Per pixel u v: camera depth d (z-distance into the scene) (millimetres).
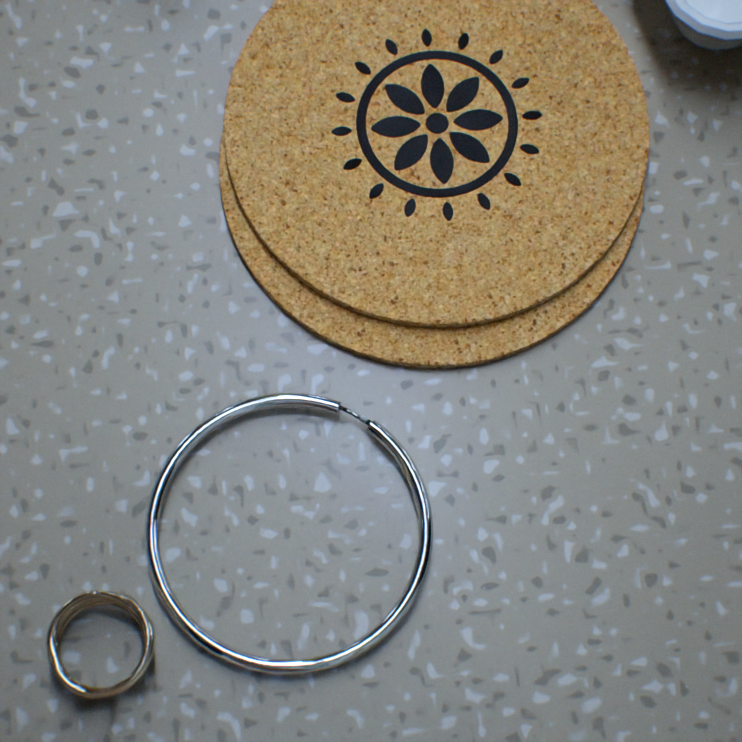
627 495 407
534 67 432
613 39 435
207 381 413
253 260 419
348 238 418
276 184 422
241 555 401
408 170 423
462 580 401
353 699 392
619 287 422
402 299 414
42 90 434
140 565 400
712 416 413
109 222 424
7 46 437
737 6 439
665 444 411
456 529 404
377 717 391
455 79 431
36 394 411
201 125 432
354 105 428
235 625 397
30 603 397
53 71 435
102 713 391
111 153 429
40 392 412
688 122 435
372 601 399
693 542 404
